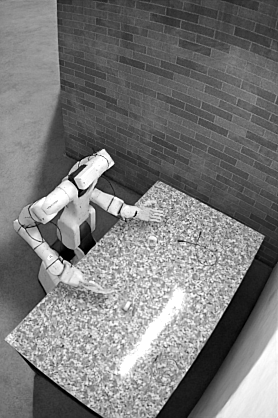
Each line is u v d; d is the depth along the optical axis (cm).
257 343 144.3
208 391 198.8
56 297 184.5
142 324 177.8
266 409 69.1
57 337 168.9
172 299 188.9
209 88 221.9
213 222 228.5
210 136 247.8
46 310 178.7
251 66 192.7
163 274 199.5
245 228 226.8
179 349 169.2
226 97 218.6
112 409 145.6
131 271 199.5
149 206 234.2
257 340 149.6
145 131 283.8
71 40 263.3
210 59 206.6
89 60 267.5
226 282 198.0
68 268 177.1
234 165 251.0
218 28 188.1
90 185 179.7
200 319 181.4
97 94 288.3
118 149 318.2
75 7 237.0
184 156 275.8
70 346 166.2
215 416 121.2
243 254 212.3
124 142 307.4
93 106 300.9
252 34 177.8
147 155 300.6
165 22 206.2
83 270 197.6
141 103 266.6
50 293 185.8
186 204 237.7
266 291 241.3
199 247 214.1
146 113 270.4
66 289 188.5
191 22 195.7
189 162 276.7
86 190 178.1
